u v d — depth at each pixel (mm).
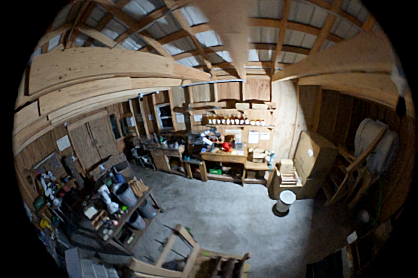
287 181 1795
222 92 2490
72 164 1408
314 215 1382
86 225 996
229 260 753
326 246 687
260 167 2210
